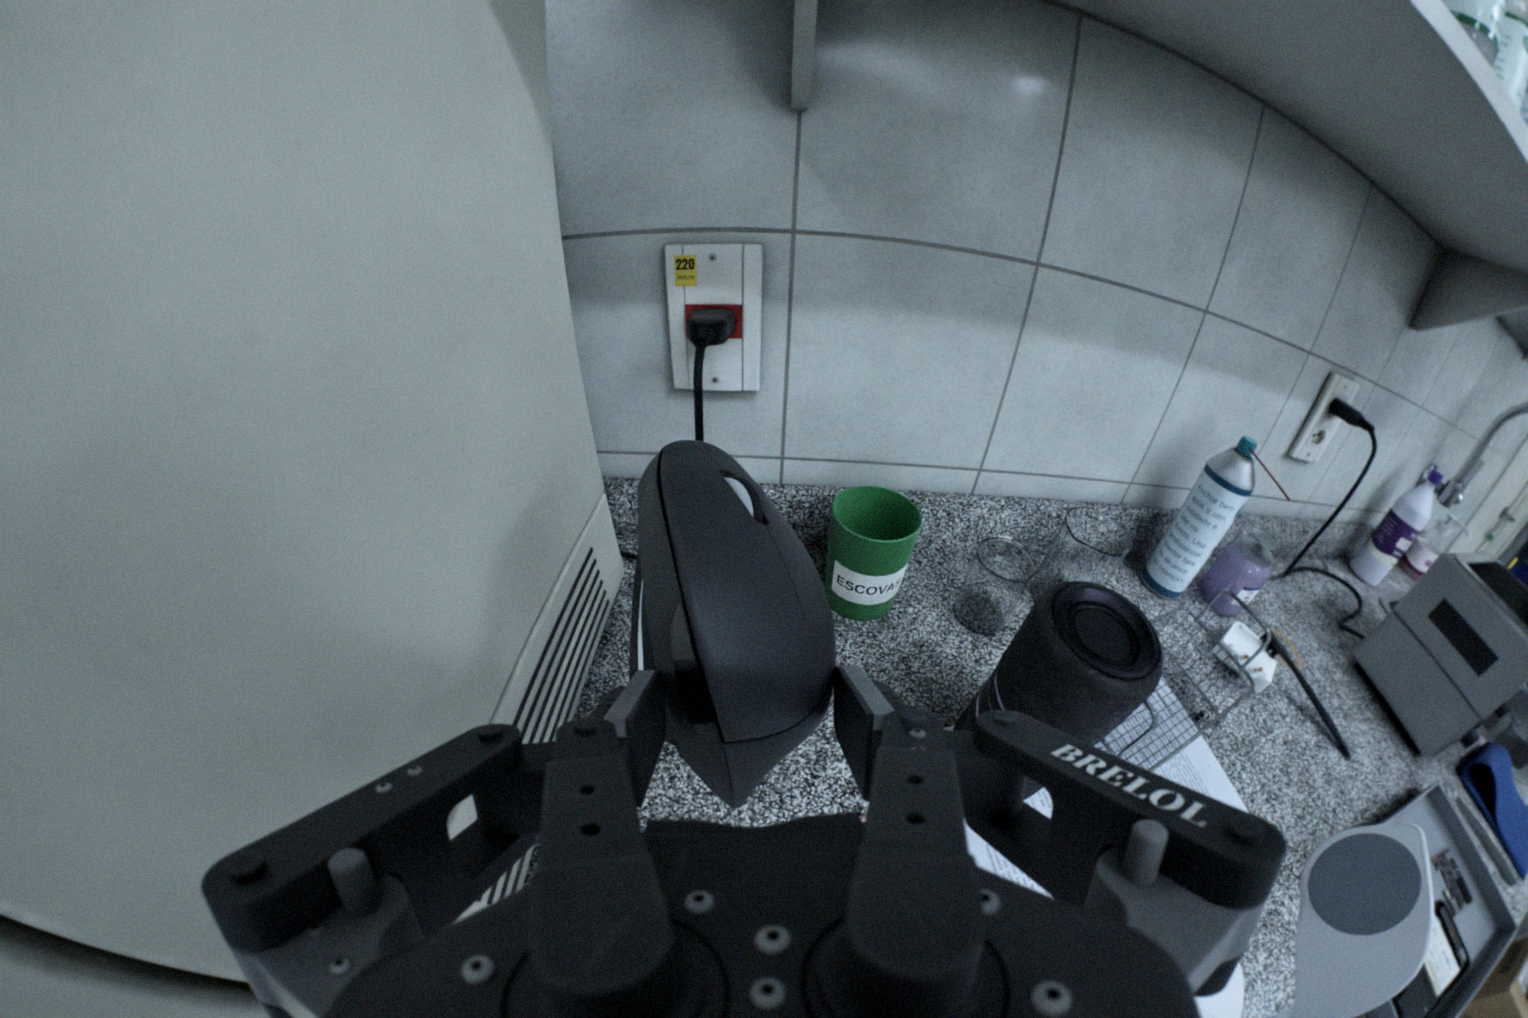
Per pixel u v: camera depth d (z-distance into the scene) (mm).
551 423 253
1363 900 73
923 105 237
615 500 443
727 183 278
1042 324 330
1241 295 284
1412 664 227
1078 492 435
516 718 213
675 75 229
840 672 118
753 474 434
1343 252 230
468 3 101
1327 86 115
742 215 293
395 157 102
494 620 200
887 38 210
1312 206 216
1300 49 102
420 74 97
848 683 110
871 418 394
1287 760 246
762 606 102
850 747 104
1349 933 68
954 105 235
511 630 215
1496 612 139
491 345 184
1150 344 328
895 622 396
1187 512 375
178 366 52
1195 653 354
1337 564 463
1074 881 51
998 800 73
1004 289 316
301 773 83
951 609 409
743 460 425
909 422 395
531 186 189
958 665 359
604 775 56
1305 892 100
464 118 127
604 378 374
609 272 318
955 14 194
